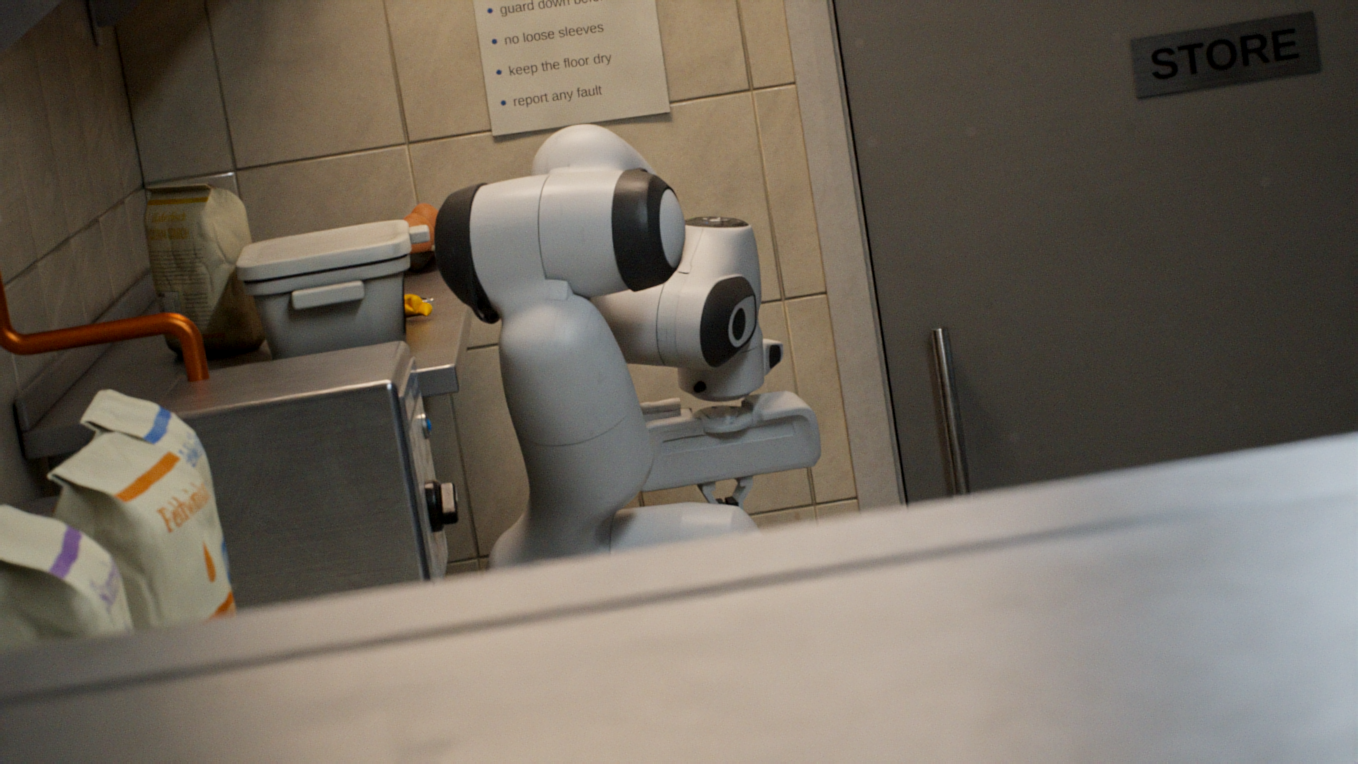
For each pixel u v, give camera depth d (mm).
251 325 2952
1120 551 463
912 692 404
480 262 2653
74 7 3350
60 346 2517
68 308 3020
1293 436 3762
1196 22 3678
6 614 1188
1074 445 3752
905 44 3667
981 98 3681
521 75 3648
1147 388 3745
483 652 461
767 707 408
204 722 445
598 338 2627
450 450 3718
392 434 2376
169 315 2520
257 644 489
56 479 1335
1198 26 3679
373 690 449
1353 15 3684
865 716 397
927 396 3735
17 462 2654
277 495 2380
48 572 1187
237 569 2387
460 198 2674
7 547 1205
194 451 1524
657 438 3144
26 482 2679
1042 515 494
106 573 1234
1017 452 3751
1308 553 444
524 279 2646
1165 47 3678
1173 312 3732
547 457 2667
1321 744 357
